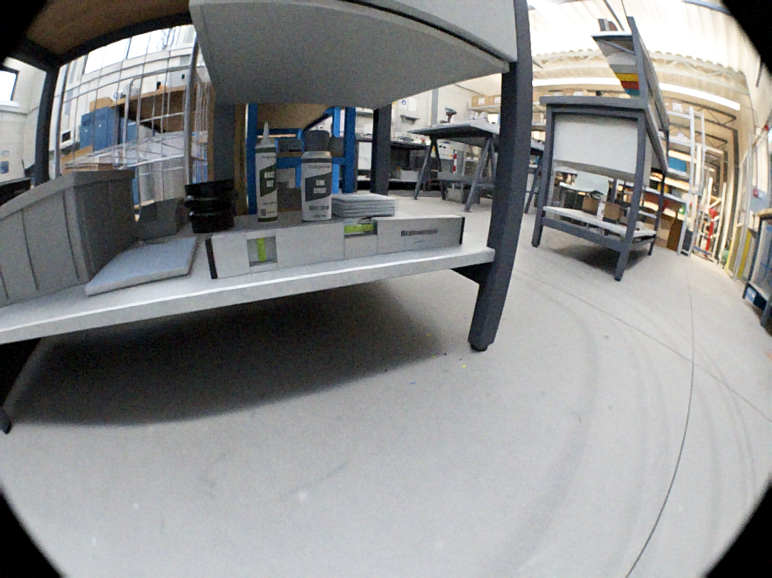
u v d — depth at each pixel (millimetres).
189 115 549
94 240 255
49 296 178
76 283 220
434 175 5652
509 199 401
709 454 141
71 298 189
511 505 227
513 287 855
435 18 222
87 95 1667
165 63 2340
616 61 666
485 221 2119
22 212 115
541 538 173
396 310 684
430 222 411
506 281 474
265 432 323
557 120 1125
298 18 201
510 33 270
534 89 6119
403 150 5081
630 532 124
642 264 1366
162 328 512
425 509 236
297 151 782
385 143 769
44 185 136
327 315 643
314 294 743
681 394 310
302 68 368
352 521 219
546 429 332
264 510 214
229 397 372
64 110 1445
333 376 451
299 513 220
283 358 483
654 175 2576
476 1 226
